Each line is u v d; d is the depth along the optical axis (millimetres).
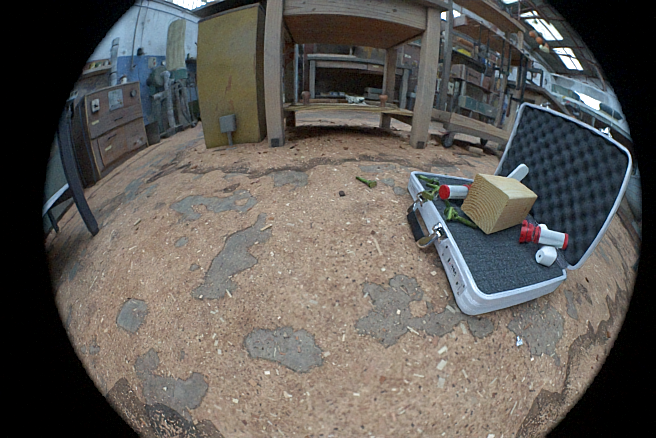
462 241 301
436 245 349
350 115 2072
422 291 278
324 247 353
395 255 343
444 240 308
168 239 330
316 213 439
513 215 296
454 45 2320
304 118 1767
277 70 614
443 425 107
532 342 163
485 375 149
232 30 520
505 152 462
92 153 543
